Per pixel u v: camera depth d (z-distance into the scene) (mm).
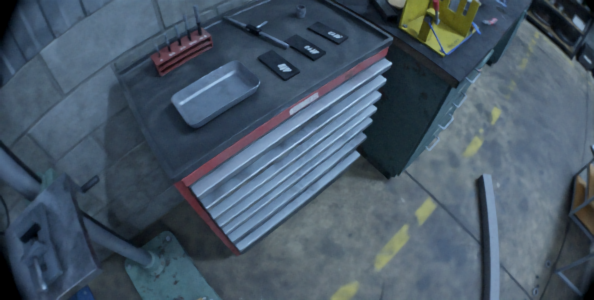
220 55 785
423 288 1313
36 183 513
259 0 933
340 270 1380
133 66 758
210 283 1313
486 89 2147
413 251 1430
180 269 1294
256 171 732
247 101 691
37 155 668
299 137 791
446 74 928
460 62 954
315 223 1517
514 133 1898
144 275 1252
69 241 441
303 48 793
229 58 777
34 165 673
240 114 669
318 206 1570
